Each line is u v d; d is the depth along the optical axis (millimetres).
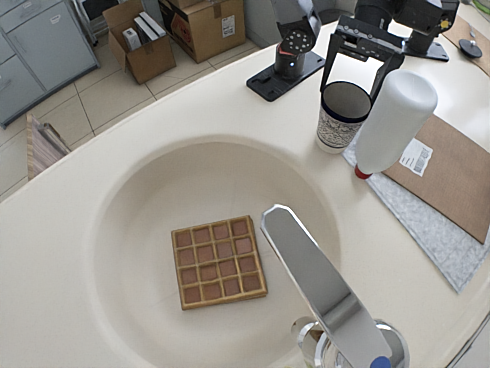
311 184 478
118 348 359
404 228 427
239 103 544
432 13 327
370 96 416
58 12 1384
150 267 562
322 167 478
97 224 453
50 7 1330
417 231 420
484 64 616
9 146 1629
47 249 421
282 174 533
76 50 1674
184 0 1496
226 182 615
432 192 445
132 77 1839
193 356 452
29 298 383
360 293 387
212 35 1737
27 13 1232
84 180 478
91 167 490
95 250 442
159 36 1609
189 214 614
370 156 376
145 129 523
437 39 660
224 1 1565
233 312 526
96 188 470
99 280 430
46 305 380
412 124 293
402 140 323
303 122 521
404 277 393
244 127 518
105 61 1946
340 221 437
